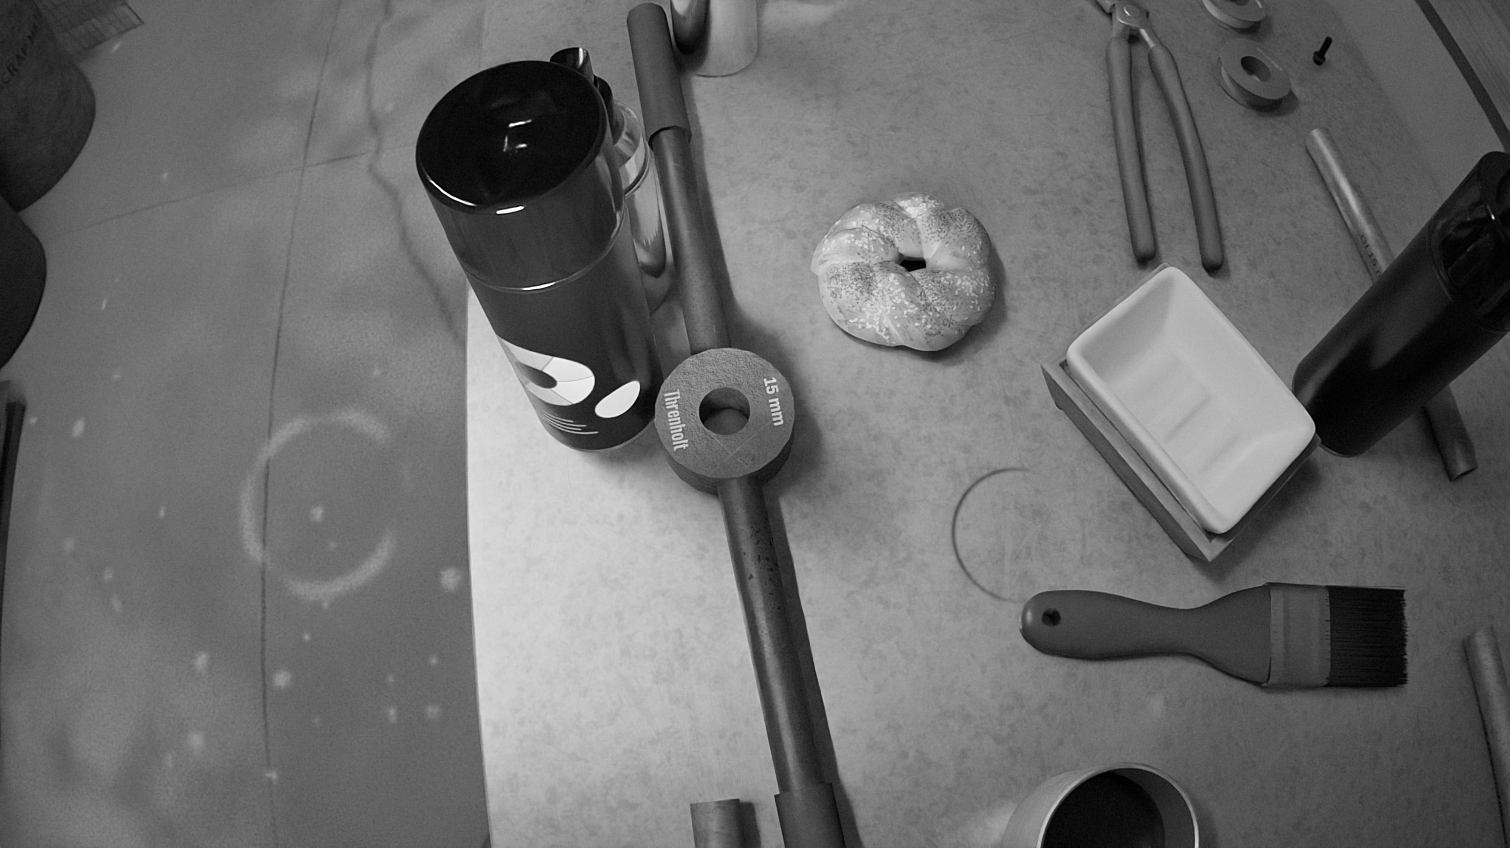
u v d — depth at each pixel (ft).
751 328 1.590
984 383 1.549
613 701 1.352
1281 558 1.420
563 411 1.363
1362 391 1.325
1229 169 1.738
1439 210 1.079
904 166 1.722
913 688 1.357
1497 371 1.559
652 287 1.540
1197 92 1.821
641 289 1.259
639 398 1.417
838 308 1.547
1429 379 1.196
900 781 1.303
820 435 1.515
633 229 1.373
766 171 1.717
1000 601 1.406
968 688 1.355
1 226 4.423
